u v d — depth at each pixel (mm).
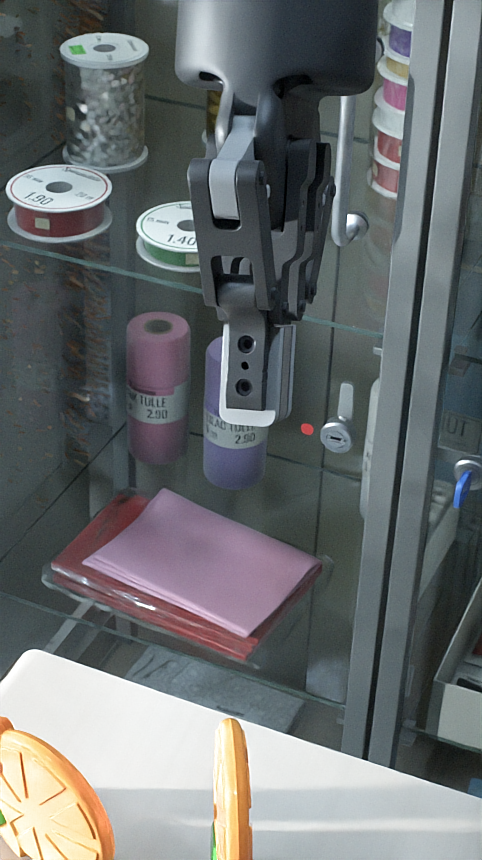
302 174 564
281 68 544
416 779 741
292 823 716
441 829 715
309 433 1177
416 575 1203
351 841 708
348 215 1062
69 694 780
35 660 800
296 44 544
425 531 1189
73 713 769
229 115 546
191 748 753
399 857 700
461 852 704
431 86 981
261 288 551
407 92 990
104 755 747
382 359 1106
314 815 720
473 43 954
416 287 1066
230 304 561
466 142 992
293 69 545
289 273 597
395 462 1150
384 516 1180
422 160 1011
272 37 543
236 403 582
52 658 801
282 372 601
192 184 530
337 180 1011
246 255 544
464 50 959
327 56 548
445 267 1046
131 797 725
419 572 1211
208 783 734
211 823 714
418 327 1102
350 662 1286
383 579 1215
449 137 995
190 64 560
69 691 782
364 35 559
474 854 703
